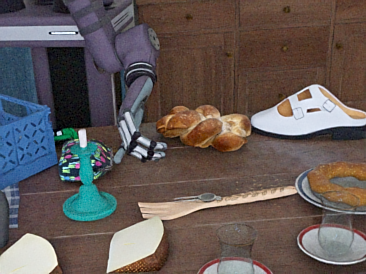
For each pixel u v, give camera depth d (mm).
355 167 1065
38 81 1881
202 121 1260
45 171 1232
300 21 2941
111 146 1331
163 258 894
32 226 1029
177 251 929
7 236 973
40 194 1138
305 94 1322
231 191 1100
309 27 2957
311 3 2905
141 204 1048
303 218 996
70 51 1807
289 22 2940
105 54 1180
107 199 1081
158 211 1032
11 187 1170
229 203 1047
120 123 1080
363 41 3008
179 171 1191
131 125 1052
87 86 1845
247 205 1048
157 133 1385
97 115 1884
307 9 2917
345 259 874
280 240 939
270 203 1049
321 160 1196
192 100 3098
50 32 1483
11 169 1178
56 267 859
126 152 1081
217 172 1176
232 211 1032
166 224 1006
